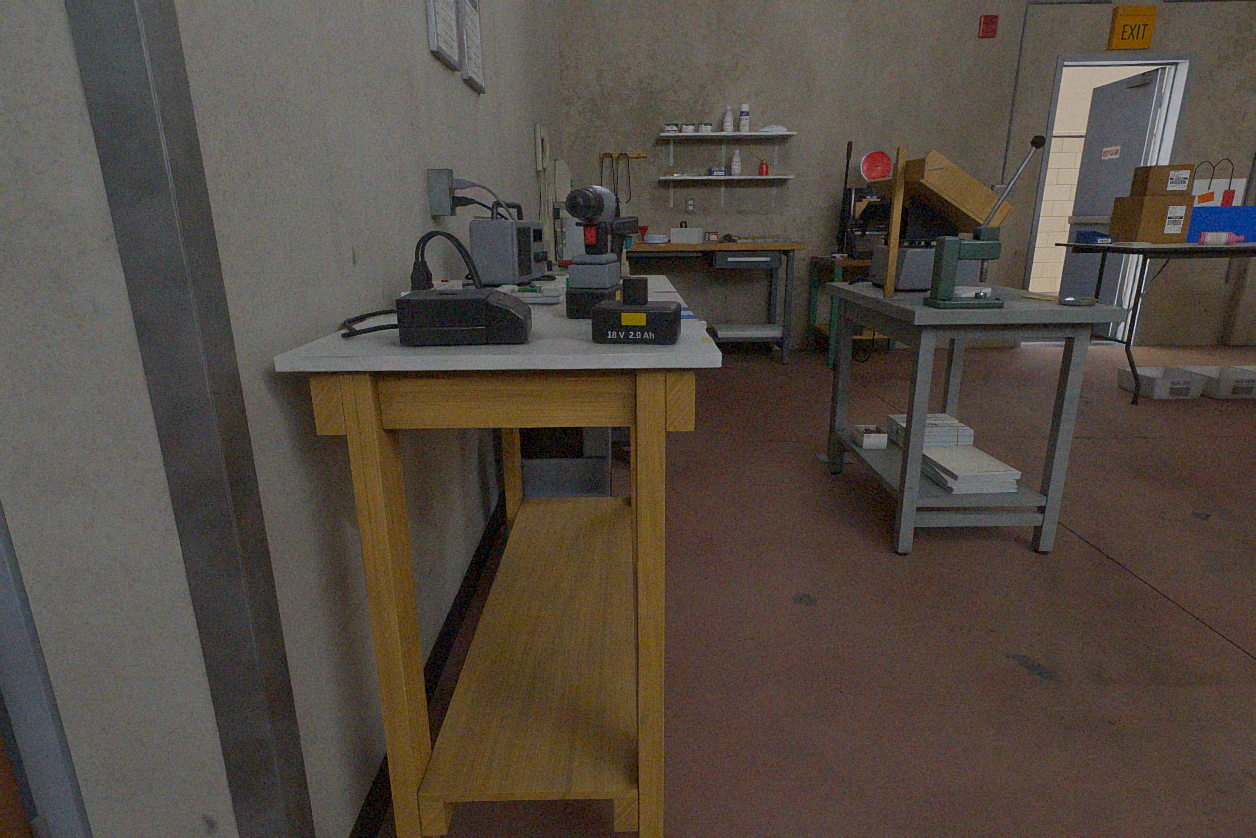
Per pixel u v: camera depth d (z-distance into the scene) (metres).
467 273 2.020
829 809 1.295
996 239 1.982
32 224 0.709
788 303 5.028
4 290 0.726
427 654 1.576
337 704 1.088
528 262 1.779
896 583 2.084
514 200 2.911
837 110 5.249
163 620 0.836
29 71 0.670
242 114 0.837
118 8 0.652
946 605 1.965
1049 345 5.801
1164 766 1.395
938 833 1.245
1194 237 4.177
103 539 0.805
